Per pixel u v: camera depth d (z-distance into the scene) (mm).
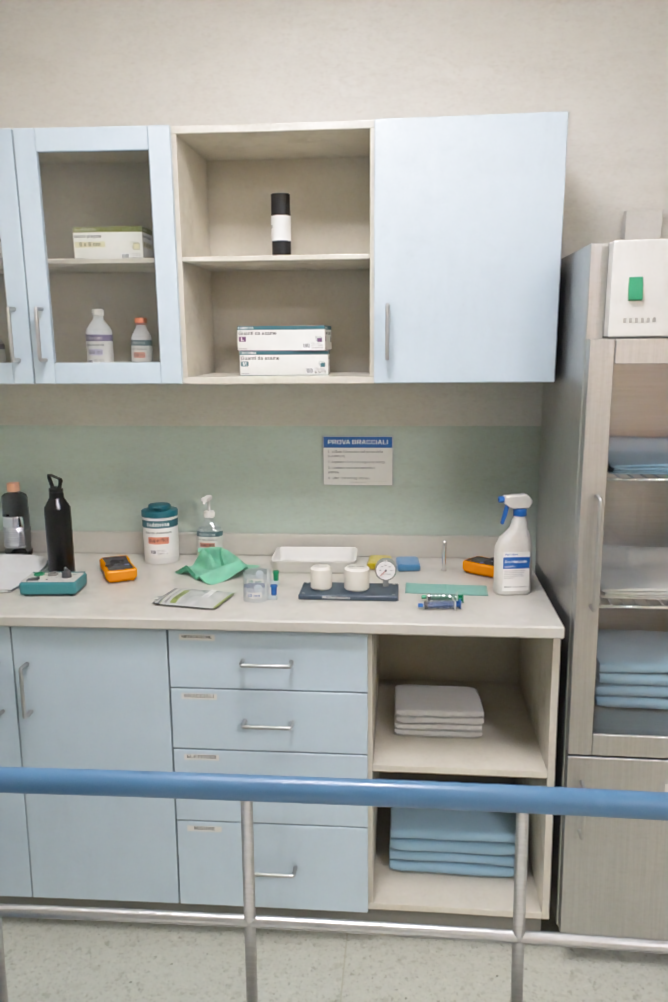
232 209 2390
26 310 2161
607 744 1982
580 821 2028
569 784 2011
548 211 1999
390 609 2057
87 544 2629
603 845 2036
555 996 2016
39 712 2116
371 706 2054
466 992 2027
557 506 2143
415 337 2086
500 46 2253
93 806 2157
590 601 1915
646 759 1983
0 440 2605
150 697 2080
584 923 2083
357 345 2437
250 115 2344
